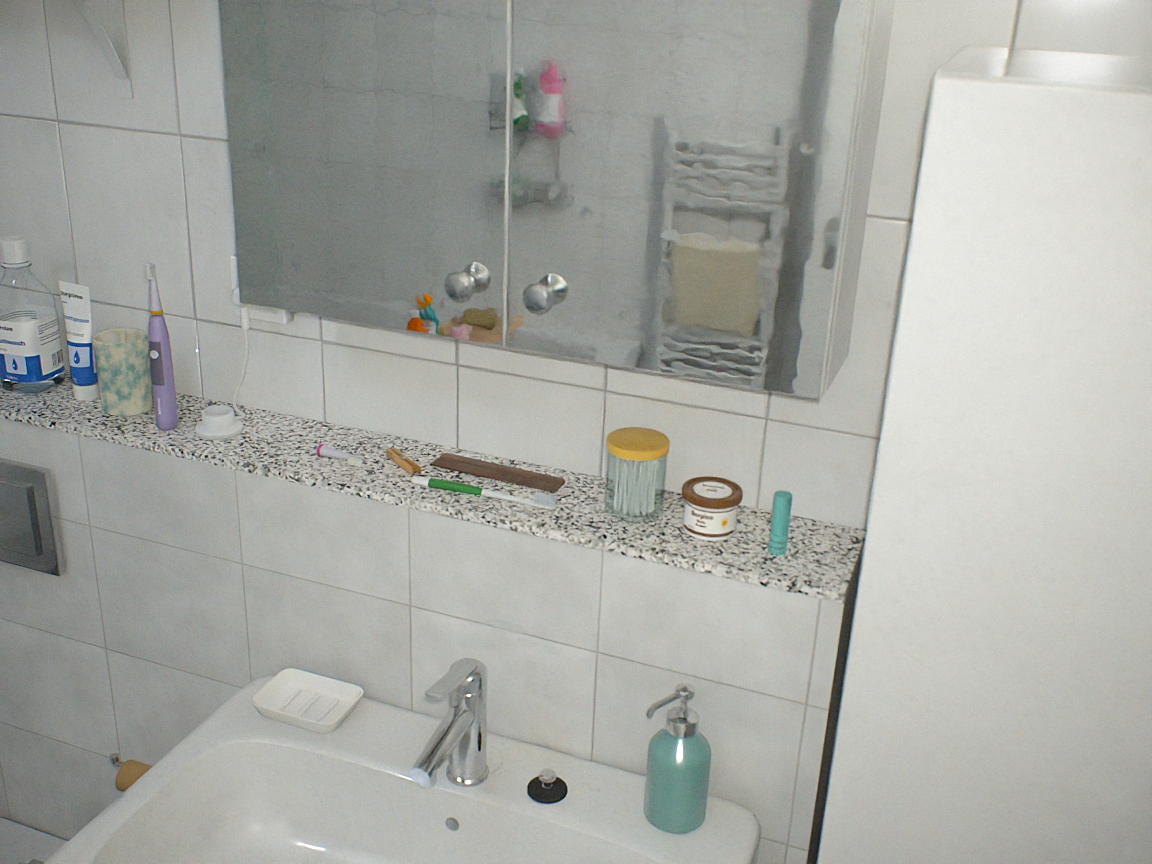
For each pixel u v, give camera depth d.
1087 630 1.030
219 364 1.688
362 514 1.480
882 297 1.318
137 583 1.668
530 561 1.413
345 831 1.485
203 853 1.449
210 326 1.670
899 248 1.293
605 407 1.491
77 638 1.754
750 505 1.465
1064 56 1.119
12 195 1.718
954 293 0.972
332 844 1.490
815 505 1.433
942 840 1.155
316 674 1.574
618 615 1.394
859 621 1.105
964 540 1.041
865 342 1.342
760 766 1.396
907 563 1.068
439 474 1.510
